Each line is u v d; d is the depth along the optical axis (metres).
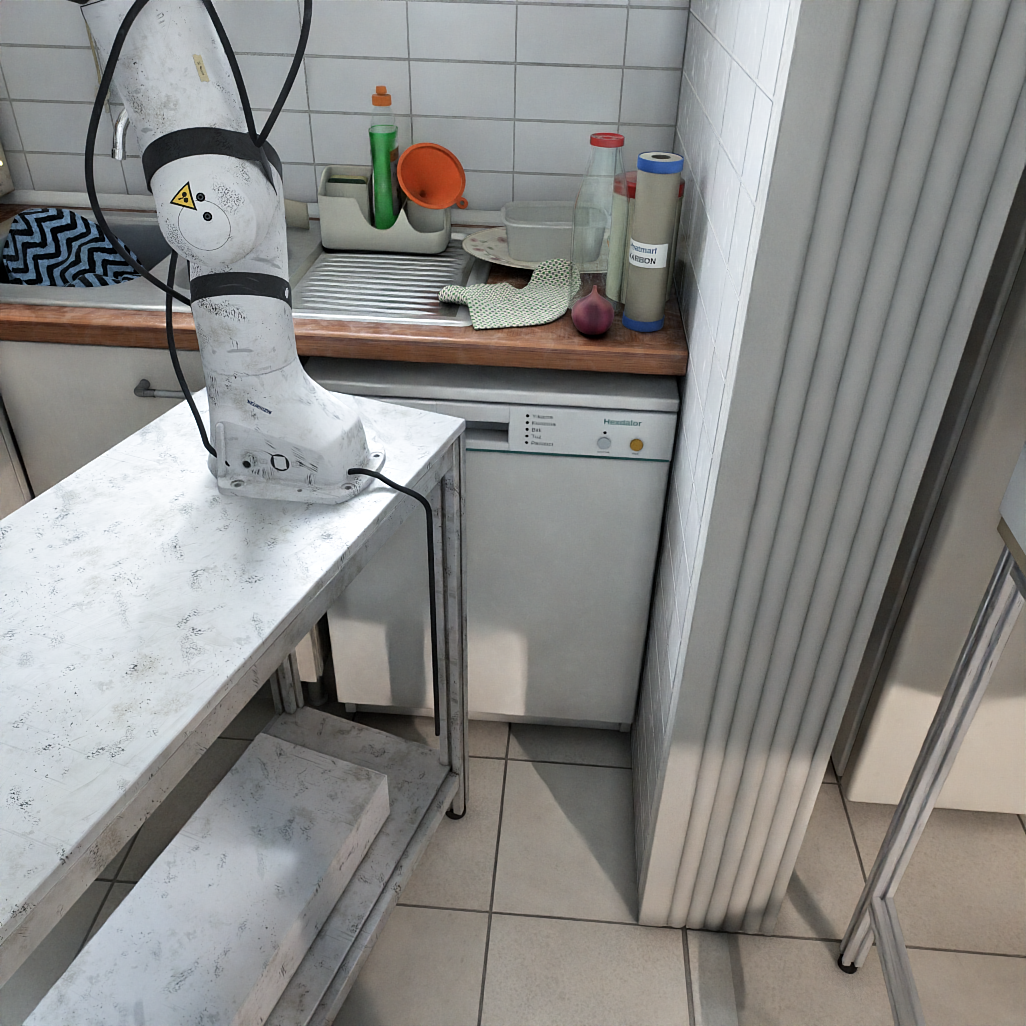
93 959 1.197
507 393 1.372
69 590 0.916
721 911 1.483
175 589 0.921
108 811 0.700
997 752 1.578
